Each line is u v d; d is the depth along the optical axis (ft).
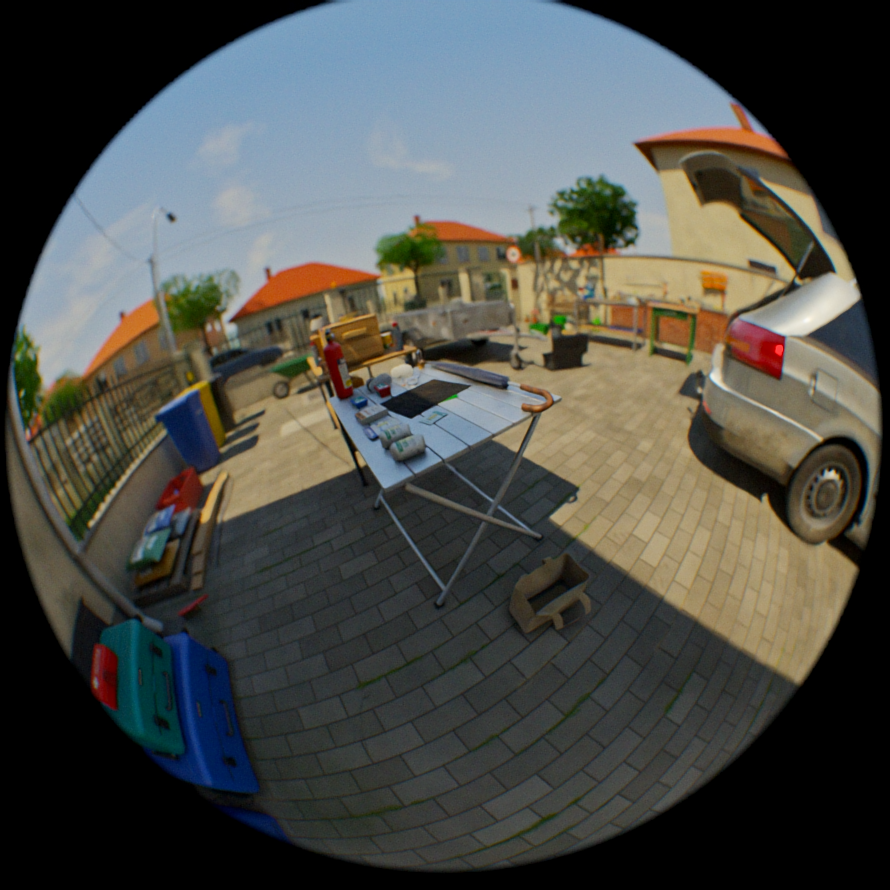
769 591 1.175
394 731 1.531
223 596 3.032
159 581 2.704
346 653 2.422
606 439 5.426
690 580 2.178
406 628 2.728
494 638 2.463
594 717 1.287
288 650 2.375
